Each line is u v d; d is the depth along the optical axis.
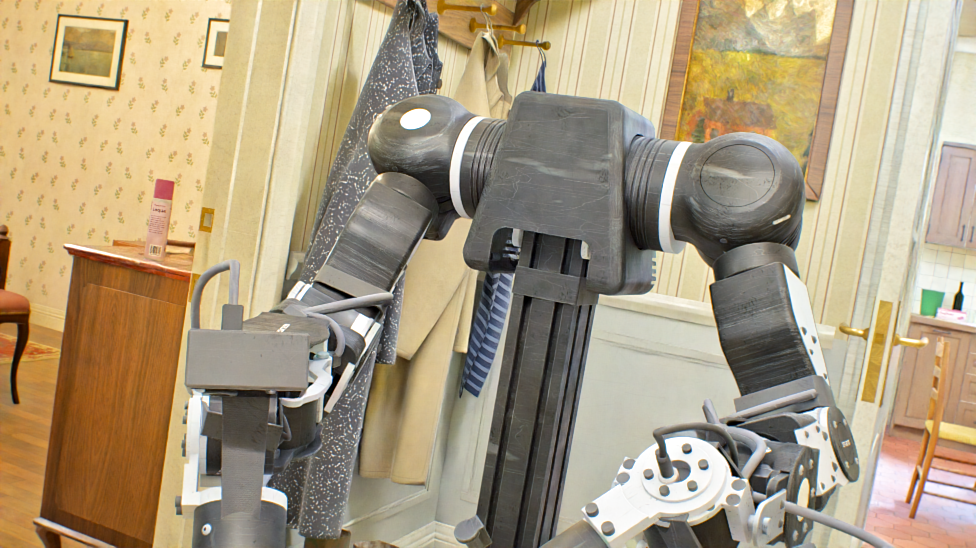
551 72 2.949
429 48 2.071
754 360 0.769
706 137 2.754
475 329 2.852
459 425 3.055
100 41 5.830
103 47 5.821
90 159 5.878
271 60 1.986
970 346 6.934
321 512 2.067
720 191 0.799
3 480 3.215
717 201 0.796
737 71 2.721
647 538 0.556
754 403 0.762
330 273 0.868
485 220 0.880
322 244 1.990
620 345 2.855
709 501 0.520
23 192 6.093
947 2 1.766
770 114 2.686
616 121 0.833
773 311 0.760
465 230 2.387
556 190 0.852
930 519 4.797
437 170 0.913
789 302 0.757
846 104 2.623
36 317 6.012
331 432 2.068
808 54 2.646
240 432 0.579
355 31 2.191
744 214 0.784
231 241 2.020
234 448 0.578
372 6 2.236
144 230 5.708
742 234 0.788
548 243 0.886
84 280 2.462
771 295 0.763
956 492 5.536
